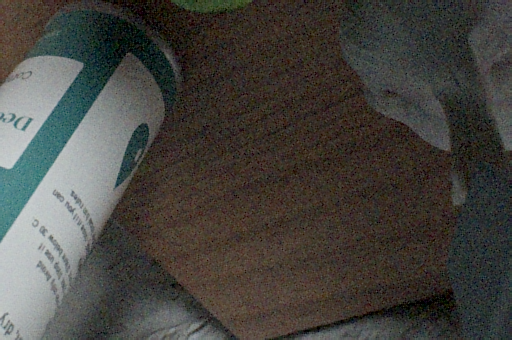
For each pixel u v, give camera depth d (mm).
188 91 282
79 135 235
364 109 260
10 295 205
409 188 273
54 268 218
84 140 236
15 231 212
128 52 259
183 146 299
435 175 266
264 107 274
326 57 253
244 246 320
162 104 267
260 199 301
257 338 354
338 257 305
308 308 329
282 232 308
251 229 313
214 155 296
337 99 261
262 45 259
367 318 342
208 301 350
